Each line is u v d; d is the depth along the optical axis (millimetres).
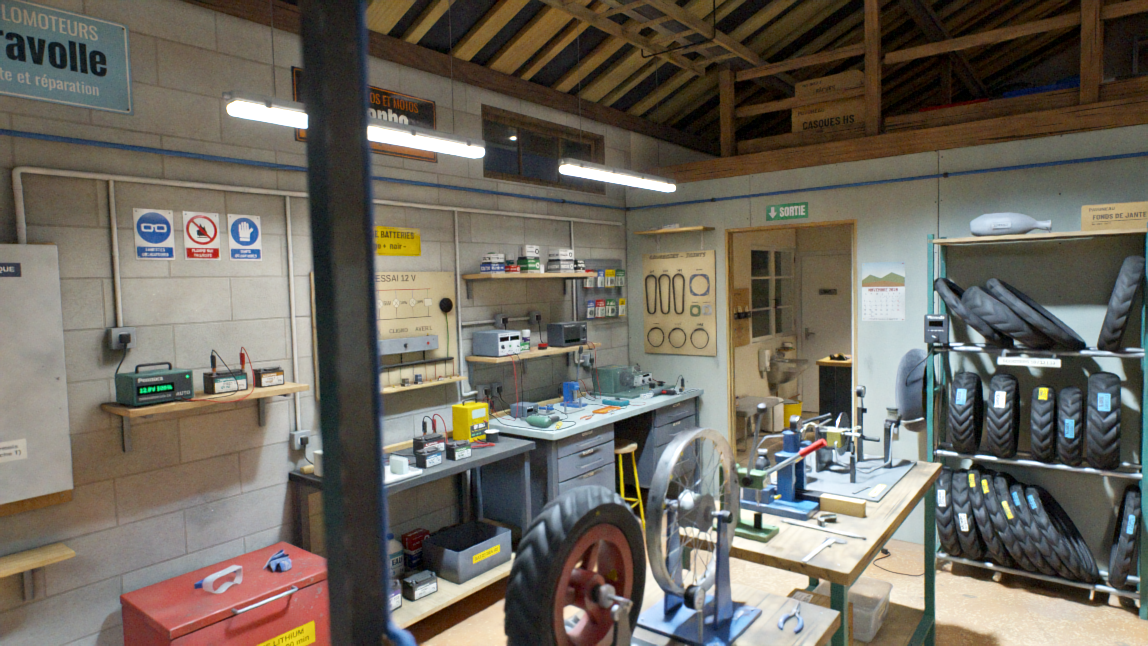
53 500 2554
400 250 3812
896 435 4402
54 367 2463
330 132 655
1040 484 3934
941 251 4125
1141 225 3301
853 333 4630
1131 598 3557
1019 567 3966
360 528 687
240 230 3107
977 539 3706
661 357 5461
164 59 2852
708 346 5181
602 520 1435
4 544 2456
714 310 5132
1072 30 7396
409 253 3861
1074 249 3772
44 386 2440
